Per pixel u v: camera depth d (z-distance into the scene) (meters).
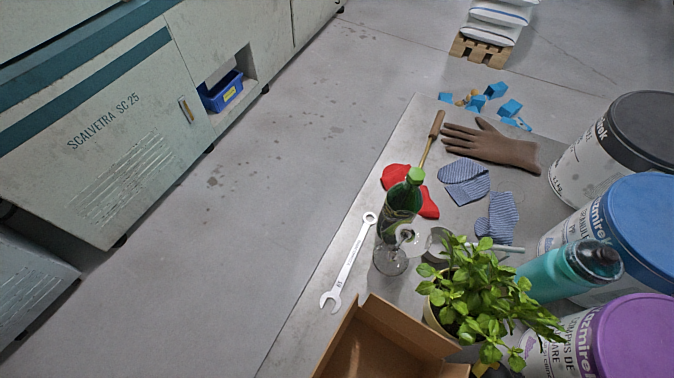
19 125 0.934
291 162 1.799
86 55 1.010
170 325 1.326
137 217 1.500
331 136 1.909
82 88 1.038
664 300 0.400
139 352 1.272
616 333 0.378
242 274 1.447
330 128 1.945
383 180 0.711
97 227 1.321
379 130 1.942
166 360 1.257
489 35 2.133
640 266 0.440
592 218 0.500
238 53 1.839
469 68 2.284
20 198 1.020
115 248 1.506
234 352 1.274
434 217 0.668
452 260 0.476
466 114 0.848
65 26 1.000
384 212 0.553
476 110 1.900
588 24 2.593
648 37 2.489
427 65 2.296
